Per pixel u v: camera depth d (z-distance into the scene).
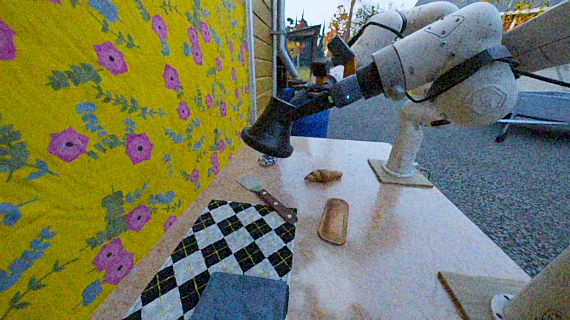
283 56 1.654
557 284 0.257
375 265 0.419
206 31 0.591
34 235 0.241
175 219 0.514
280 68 3.715
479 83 0.216
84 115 0.285
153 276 0.379
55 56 0.247
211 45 0.626
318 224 0.523
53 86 0.248
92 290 0.316
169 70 0.449
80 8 0.270
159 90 0.424
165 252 0.428
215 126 0.699
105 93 0.312
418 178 0.751
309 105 0.298
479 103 0.219
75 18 0.265
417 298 0.360
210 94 0.645
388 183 0.726
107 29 0.307
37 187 0.240
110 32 0.312
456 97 0.231
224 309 0.322
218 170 0.753
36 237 0.243
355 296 0.359
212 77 0.649
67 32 0.257
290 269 0.399
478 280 0.385
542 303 0.270
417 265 0.422
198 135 0.593
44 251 0.252
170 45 0.446
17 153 0.221
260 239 0.465
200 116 0.595
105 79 0.310
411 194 0.669
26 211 0.232
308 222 0.528
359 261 0.426
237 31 0.831
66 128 0.265
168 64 0.444
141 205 0.400
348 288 0.372
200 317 0.311
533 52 0.251
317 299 0.352
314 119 1.915
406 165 0.741
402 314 0.336
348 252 0.446
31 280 0.242
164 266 0.394
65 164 0.267
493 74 0.211
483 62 0.204
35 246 0.243
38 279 0.248
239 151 0.950
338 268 0.409
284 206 0.568
